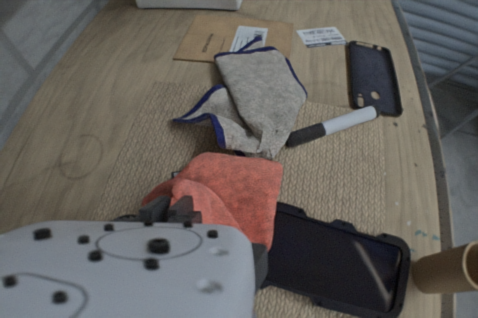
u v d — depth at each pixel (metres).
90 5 0.467
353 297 0.223
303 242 0.250
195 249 0.070
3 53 0.307
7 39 0.308
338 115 0.332
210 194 0.227
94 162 0.318
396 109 0.339
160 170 0.304
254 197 0.252
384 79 0.363
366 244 0.245
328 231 0.254
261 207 0.245
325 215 0.273
